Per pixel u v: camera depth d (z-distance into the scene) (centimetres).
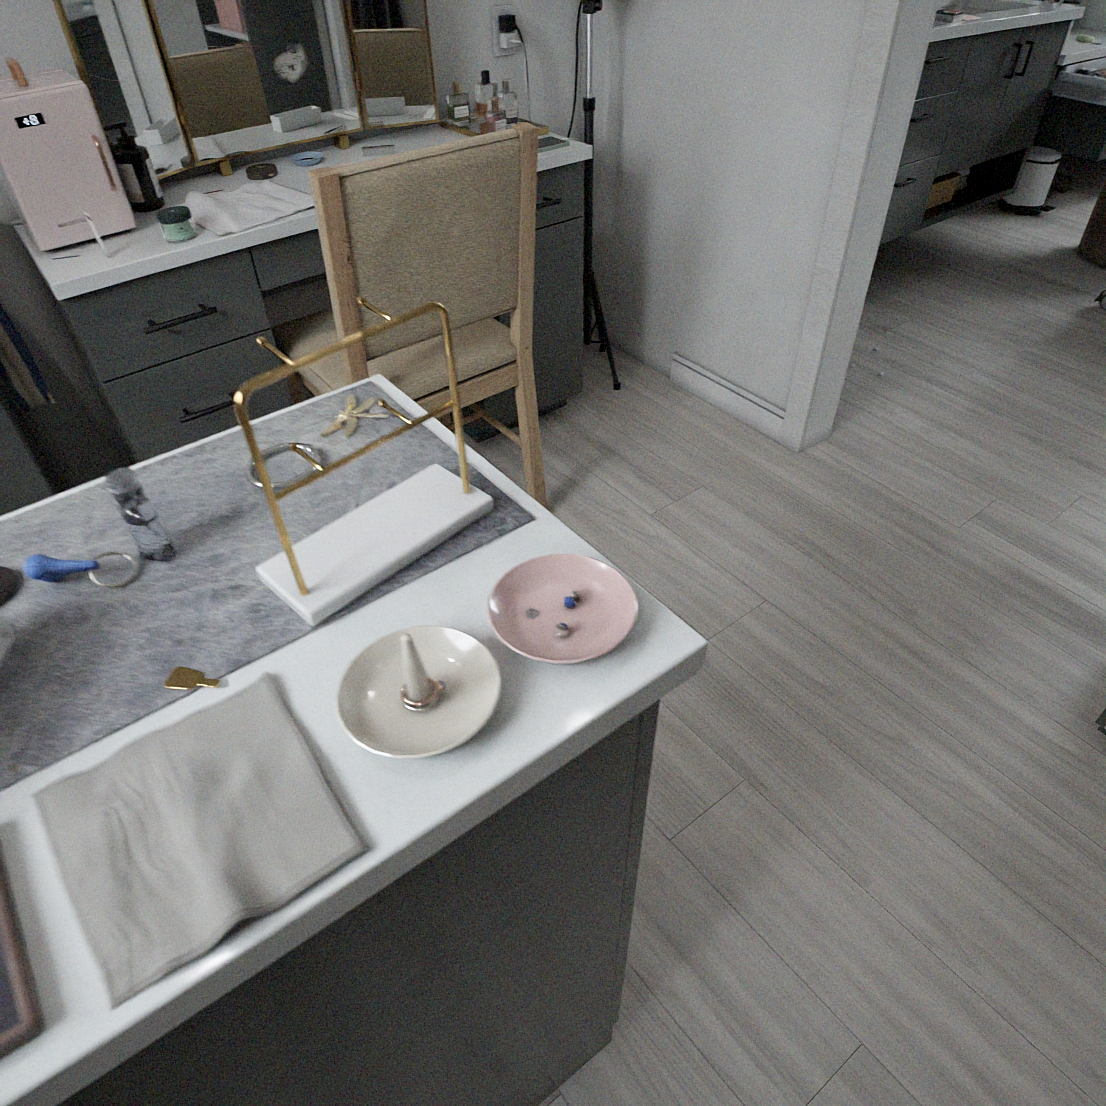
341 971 45.5
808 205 178.3
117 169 148.6
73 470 190.6
